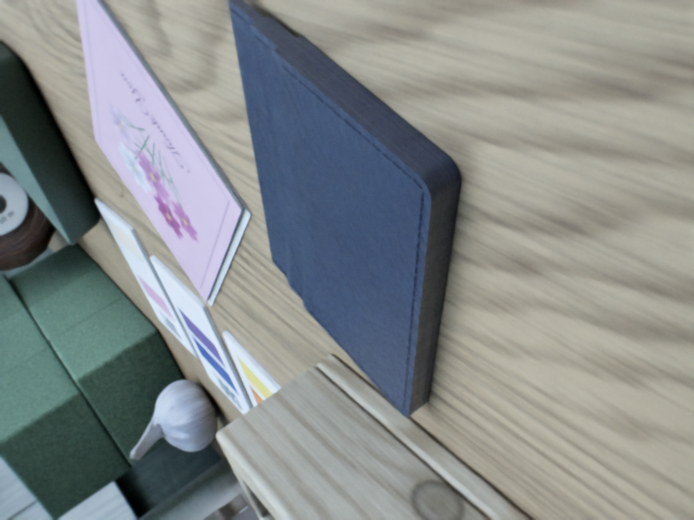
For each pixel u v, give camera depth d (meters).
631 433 0.146
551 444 0.175
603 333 0.136
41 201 0.598
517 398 0.177
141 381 0.662
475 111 0.131
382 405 0.250
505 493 0.214
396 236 0.164
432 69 0.135
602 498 0.169
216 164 0.266
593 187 0.117
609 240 0.121
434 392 0.217
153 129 0.303
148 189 0.371
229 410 0.571
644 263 0.117
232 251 0.311
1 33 0.491
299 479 0.235
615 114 0.106
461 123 0.136
